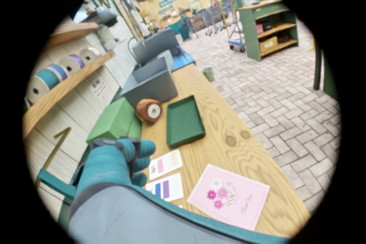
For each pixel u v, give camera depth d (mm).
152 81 657
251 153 345
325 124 1127
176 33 10561
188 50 5156
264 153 330
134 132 557
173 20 10399
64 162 419
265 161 315
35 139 348
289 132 1257
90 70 565
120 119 506
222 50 3645
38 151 345
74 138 497
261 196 265
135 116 641
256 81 2047
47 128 403
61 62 488
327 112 1192
